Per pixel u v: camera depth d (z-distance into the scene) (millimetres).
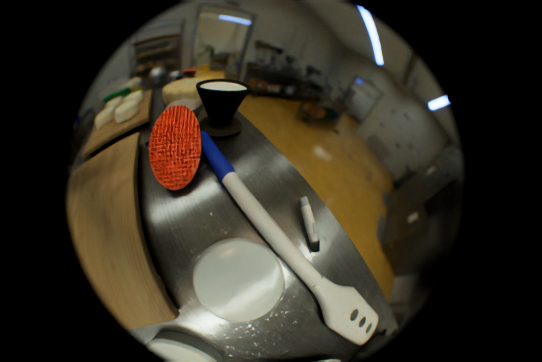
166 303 65
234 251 127
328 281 132
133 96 186
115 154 123
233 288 102
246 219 182
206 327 76
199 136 177
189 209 162
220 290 97
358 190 1835
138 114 196
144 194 144
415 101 1465
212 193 188
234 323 91
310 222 184
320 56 2673
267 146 288
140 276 68
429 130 1428
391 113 2506
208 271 105
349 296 119
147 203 140
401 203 1522
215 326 81
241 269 118
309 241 180
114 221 81
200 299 84
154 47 642
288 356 61
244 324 93
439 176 676
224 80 215
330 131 2899
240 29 3021
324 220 221
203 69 4035
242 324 93
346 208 1495
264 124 2002
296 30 1544
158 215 139
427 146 1716
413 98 1477
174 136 154
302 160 1736
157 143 139
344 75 3215
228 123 258
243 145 267
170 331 51
